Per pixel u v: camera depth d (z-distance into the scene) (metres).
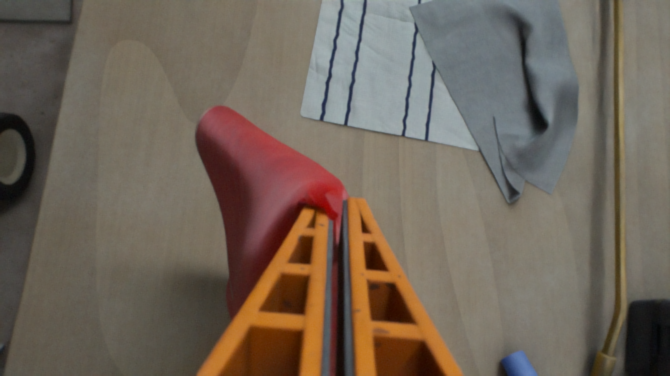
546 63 0.490
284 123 0.438
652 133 0.500
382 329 0.059
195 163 0.415
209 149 0.218
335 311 0.142
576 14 0.523
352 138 0.445
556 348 0.426
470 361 0.411
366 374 0.051
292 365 0.060
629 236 0.466
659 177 0.488
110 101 0.417
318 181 0.097
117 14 0.438
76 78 0.417
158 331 0.378
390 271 0.073
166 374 0.371
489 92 0.478
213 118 0.227
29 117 1.144
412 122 0.457
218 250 0.400
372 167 0.441
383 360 0.060
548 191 0.462
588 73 0.506
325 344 0.056
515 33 0.499
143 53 0.432
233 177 0.179
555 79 0.473
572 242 0.454
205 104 0.430
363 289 0.067
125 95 0.420
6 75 1.160
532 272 0.440
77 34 0.427
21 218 1.086
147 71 0.429
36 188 1.107
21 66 1.171
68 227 0.386
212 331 0.384
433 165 0.451
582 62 0.508
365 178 0.437
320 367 0.052
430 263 0.427
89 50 0.425
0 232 1.072
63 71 1.185
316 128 0.441
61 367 0.361
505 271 0.436
